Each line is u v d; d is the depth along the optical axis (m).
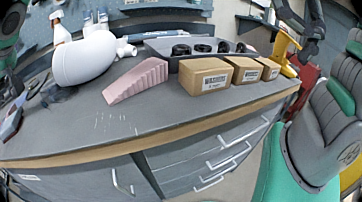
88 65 0.207
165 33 0.539
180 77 0.235
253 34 0.937
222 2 0.660
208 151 0.356
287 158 0.146
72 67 0.182
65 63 0.169
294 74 0.309
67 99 0.199
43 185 0.162
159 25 0.632
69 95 0.209
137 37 0.497
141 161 0.285
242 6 0.716
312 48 0.077
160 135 0.175
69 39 0.301
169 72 0.270
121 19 0.535
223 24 0.786
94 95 0.210
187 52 0.330
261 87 0.258
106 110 0.179
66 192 0.229
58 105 0.182
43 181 0.154
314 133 0.102
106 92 0.206
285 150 0.158
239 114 0.235
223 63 0.224
